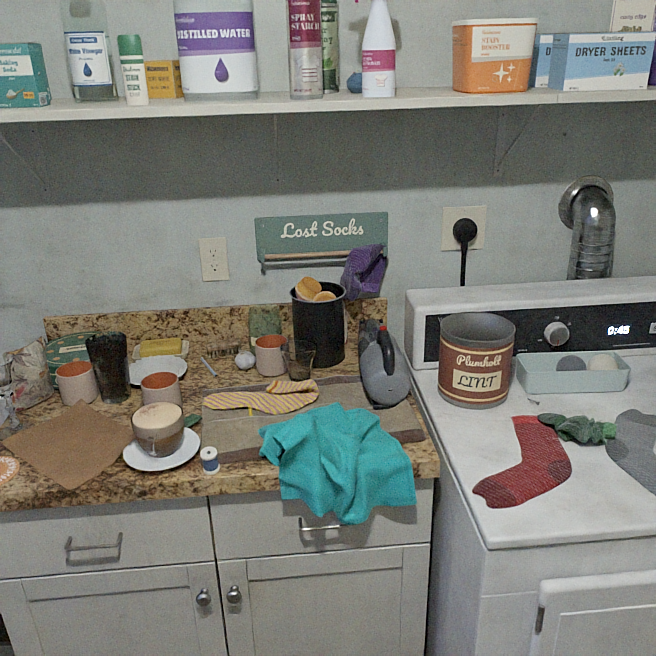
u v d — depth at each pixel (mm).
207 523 1247
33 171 1431
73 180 1507
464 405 1365
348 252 1588
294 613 1380
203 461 1165
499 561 1041
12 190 1504
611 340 1538
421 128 1533
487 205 1629
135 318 1645
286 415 1351
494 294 1515
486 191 1613
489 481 1138
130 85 1203
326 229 1601
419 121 1526
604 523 1040
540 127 1559
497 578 1057
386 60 1226
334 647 1436
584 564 1062
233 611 1351
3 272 1583
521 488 1116
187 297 1656
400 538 1310
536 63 1376
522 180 1610
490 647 1126
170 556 1273
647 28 1376
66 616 1322
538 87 1388
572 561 1056
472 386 1339
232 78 1219
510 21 1216
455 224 1623
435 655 1460
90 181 1512
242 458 1217
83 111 1170
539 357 1473
